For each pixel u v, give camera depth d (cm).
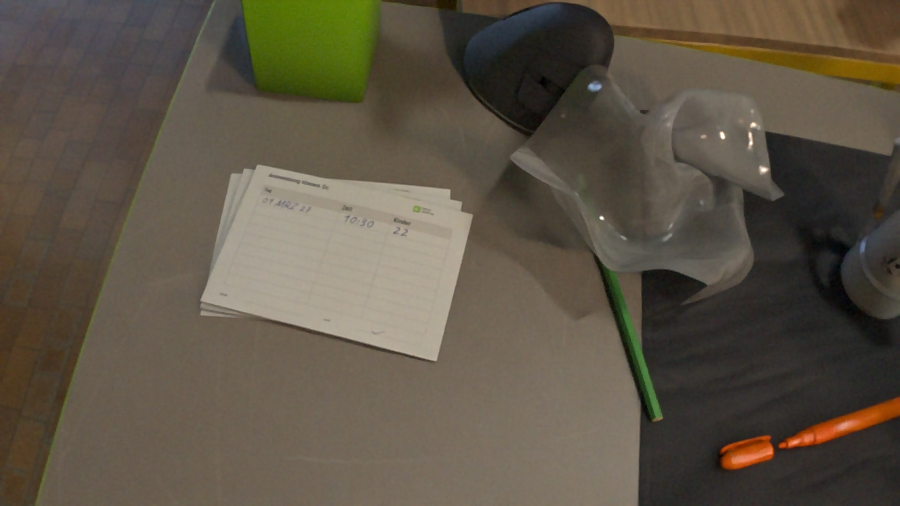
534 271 49.9
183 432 43.2
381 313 47.2
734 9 69.7
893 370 48.0
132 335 45.8
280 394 44.8
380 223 50.3
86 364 44.6
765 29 68.7
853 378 47.5
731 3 70.1
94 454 42.0
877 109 59.8
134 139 145.5
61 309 127.1
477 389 45.8
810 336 48.8
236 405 44.2
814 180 55.3
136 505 40.8
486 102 55.9
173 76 153.9
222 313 46.9
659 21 67.8
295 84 54.5
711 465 44.2
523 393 45.9
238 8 59.8
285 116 54.7
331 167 52.8
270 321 47.0
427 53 58.6
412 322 47.2
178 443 42.8
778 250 52.0
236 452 42.9
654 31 67.9
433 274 48.9
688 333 48.4
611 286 49.1
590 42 49.7
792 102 59.2
